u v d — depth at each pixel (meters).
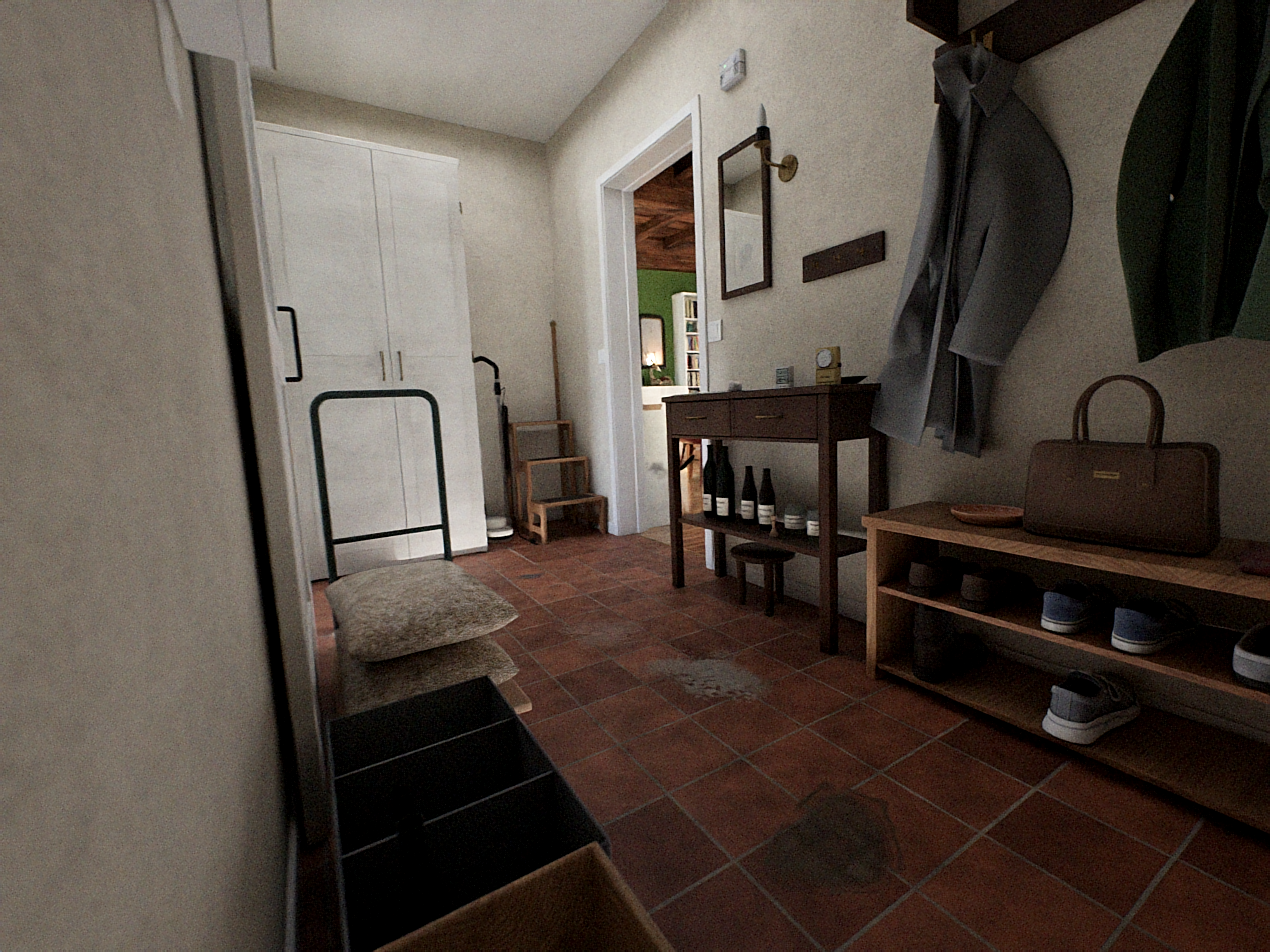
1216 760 1.055
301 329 2.580
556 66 2.905
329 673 1.710
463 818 0.768
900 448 1.728
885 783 1.108
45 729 0.201
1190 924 0.791
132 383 0.356
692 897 0.872
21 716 0.186
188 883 0.351
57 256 0.261
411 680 1.222
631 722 1.365
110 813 0.247
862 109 1.724
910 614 1.576
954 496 1.599
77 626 0.236
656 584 2.418
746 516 2.107
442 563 1.616
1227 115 0.988
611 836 1.004
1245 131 0.964
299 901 0.871
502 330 3.673
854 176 1.771
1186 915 0.804
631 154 2.829
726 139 2.250
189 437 0.513
